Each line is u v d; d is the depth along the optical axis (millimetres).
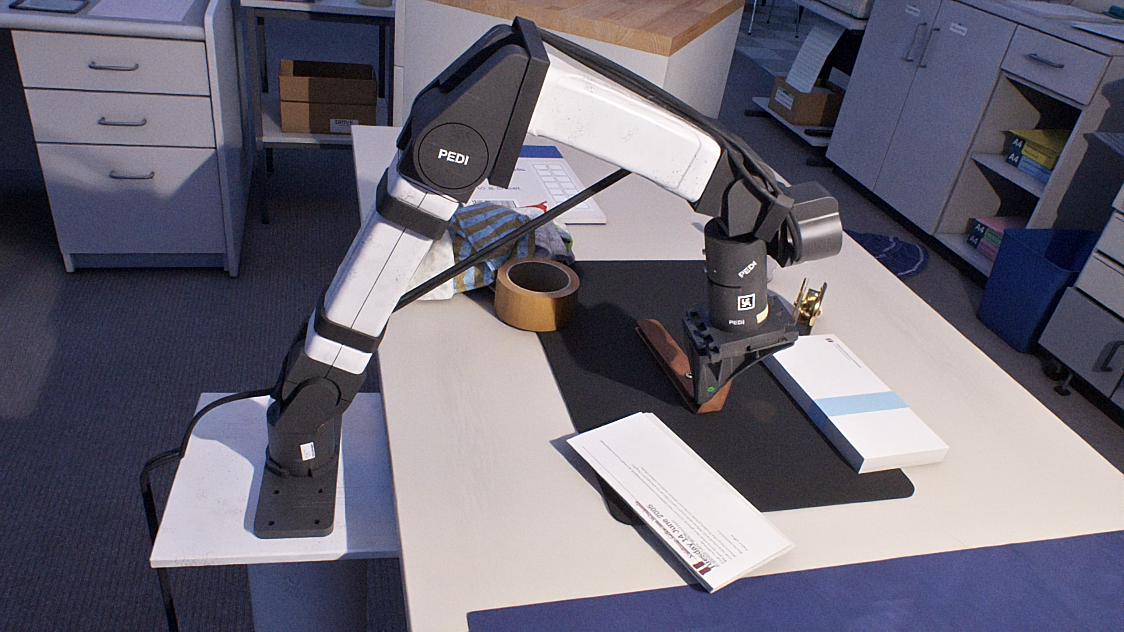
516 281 1047
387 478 826
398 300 775
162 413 1875
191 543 727
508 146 630
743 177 687
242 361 2074
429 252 1036
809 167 3881
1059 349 2434
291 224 2724
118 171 2159
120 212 2220
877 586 726
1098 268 2304
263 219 2694
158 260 2368
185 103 2107
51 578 1474
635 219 1321
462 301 1040
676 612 673
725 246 741
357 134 1473
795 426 903
